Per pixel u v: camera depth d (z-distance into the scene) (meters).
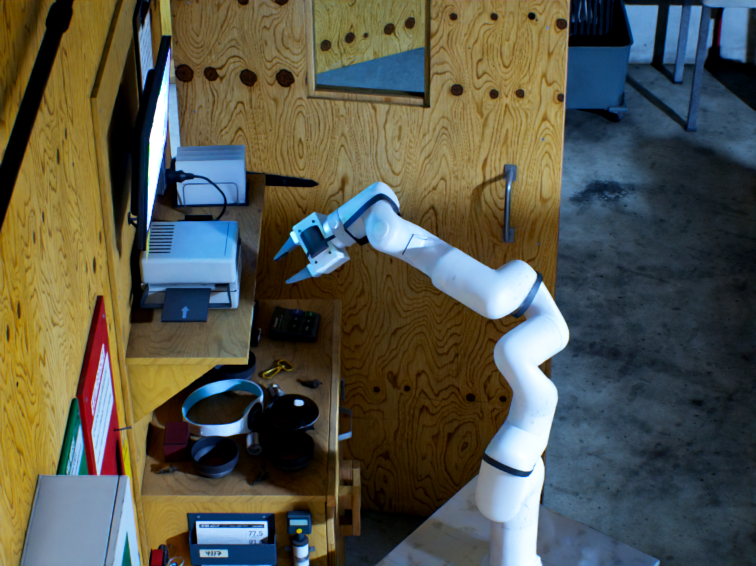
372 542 5.122
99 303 3.412
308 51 4.424
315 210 4.666
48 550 2.690
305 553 3.965
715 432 5.495
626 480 5.323
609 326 5.941
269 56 4.436
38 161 2.857
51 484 2.812
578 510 5.220
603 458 5.405
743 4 6.631
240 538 3.969
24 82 2.742
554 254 4.615
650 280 6.150
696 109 6.901
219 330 3.779
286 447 4.018
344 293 4.797
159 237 3.831
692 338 5.883
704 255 6.269
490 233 4.613
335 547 4.051
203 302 3.761
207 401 4.167
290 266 4.778
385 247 3.611
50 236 2.960
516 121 4.419
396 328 4.831
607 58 6.784
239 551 3.963
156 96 3.555
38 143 2.857
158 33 4.357
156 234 3.841
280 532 3.973
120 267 3.654
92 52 3.380
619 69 6.816
